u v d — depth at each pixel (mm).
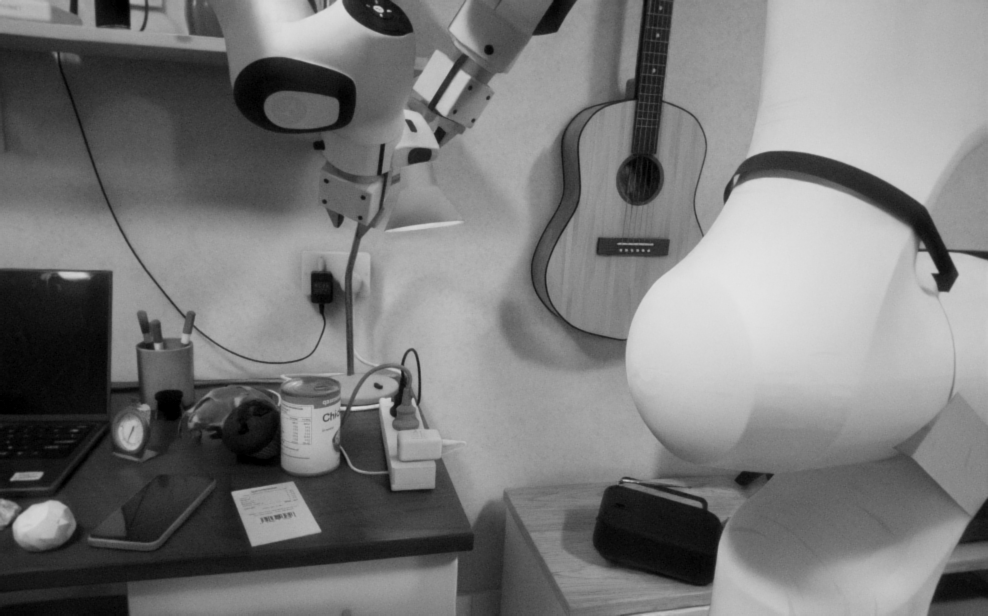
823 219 314
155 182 1179
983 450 349
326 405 900
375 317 1324
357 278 1244
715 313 308
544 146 1331
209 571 731
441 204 1045
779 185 332
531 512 1347
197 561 725
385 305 1323
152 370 1080
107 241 1181
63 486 849
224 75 1169
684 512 1229
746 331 300
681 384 314
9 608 1276
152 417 1072
